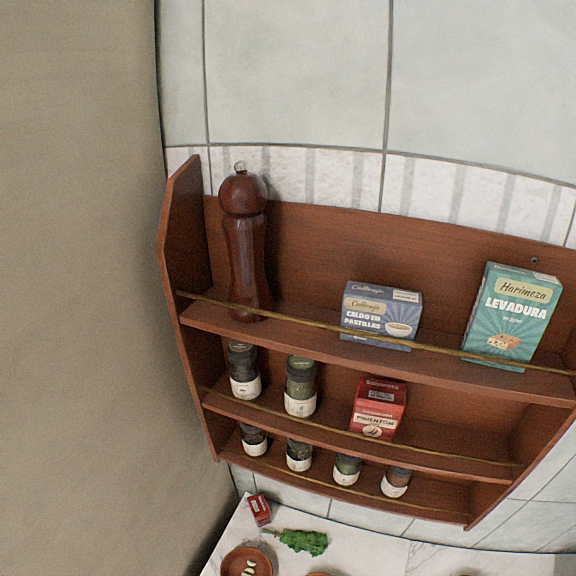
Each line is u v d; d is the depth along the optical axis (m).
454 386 0.282
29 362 0.236
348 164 0.304
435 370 0.293
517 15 0.177
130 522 0.385
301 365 0.385
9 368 0.215
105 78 0.253
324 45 0.253
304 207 0.336
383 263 0.334
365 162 0.297
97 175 0.281
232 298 0.354
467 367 0.294
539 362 0.290
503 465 0.339
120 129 0.292
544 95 0.203
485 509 0.361
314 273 0.370
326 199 0.330
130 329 0.368
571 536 0.458
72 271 0.275
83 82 0.231
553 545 0.495
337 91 0.272
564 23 0.161
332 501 0.648
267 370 0.481
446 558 0.579
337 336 0.343
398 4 0.212
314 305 0.392
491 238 0.278
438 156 0.269
